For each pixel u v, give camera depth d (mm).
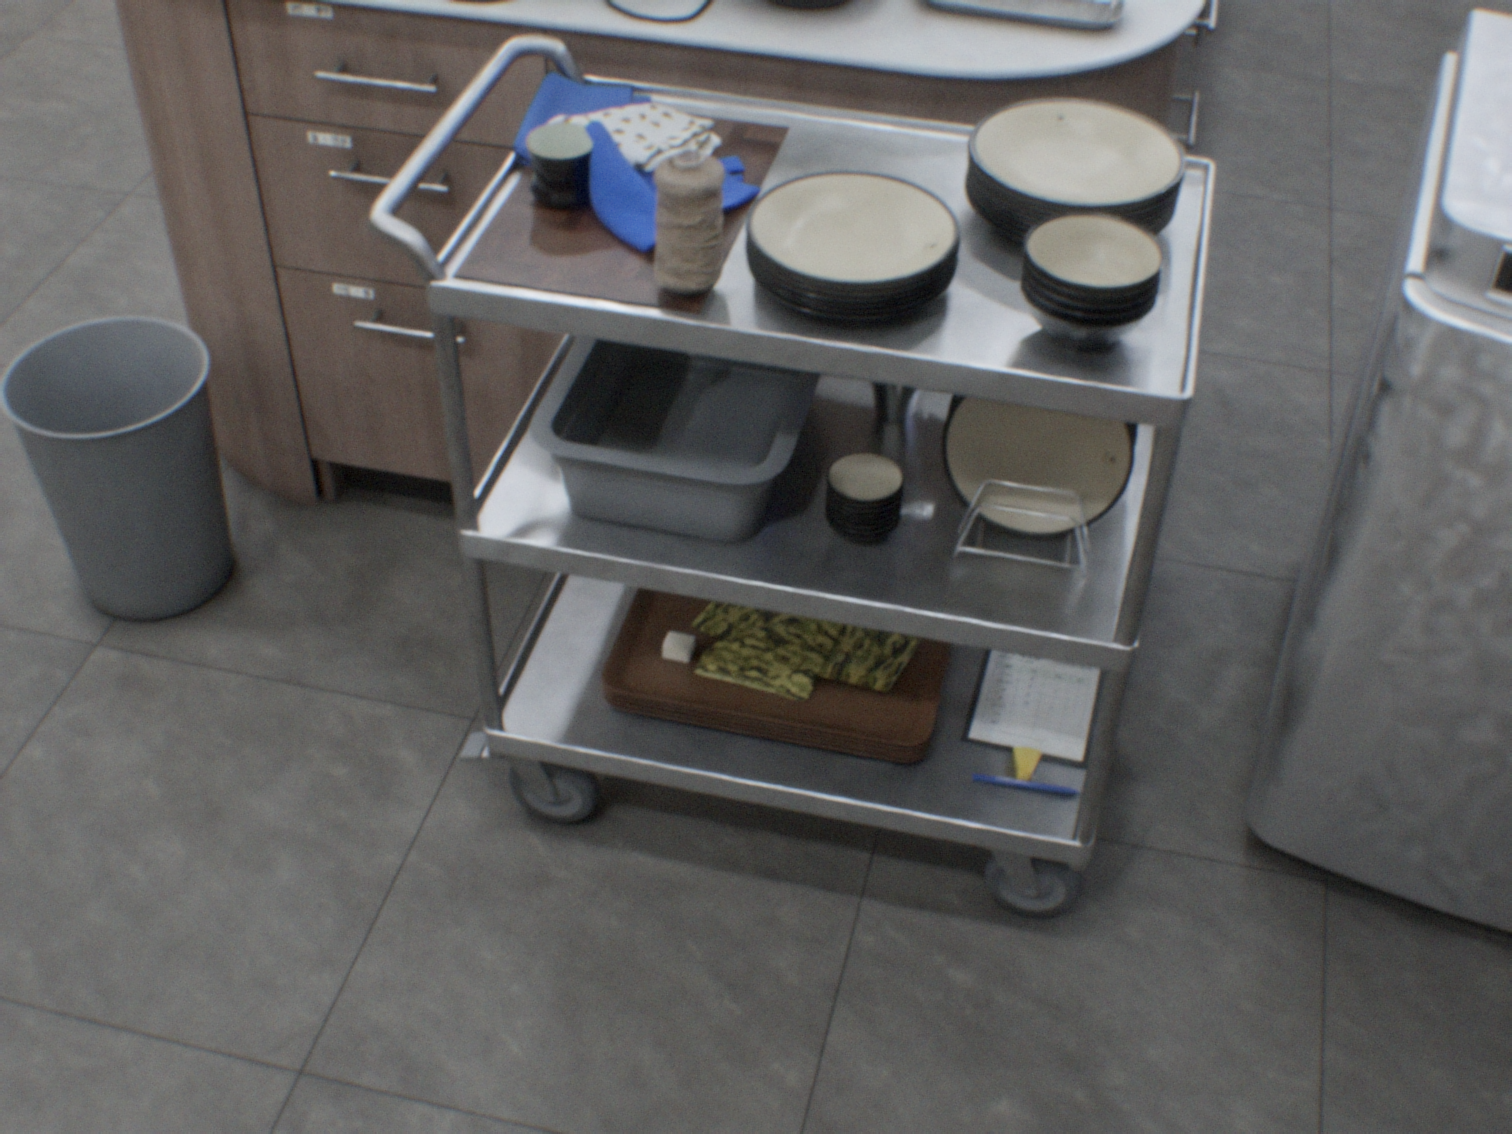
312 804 2416
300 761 2472
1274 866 2379
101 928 2252
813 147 2062
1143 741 2543
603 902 2309
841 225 1846
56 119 3812
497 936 2264
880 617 1972
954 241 1791
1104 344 1748
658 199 1755
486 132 2335
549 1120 2072
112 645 2630
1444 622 2005
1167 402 1700
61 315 3261
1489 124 1902
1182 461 3021
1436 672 2052
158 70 2425
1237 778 2495
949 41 2166
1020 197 1844
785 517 2089
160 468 2480
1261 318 3350
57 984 2187
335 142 2398
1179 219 1967
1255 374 3215
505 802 2429
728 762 2252
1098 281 1763
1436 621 2009
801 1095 2106
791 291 1766
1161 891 2344
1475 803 2145
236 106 2395
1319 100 4018
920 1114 2091
